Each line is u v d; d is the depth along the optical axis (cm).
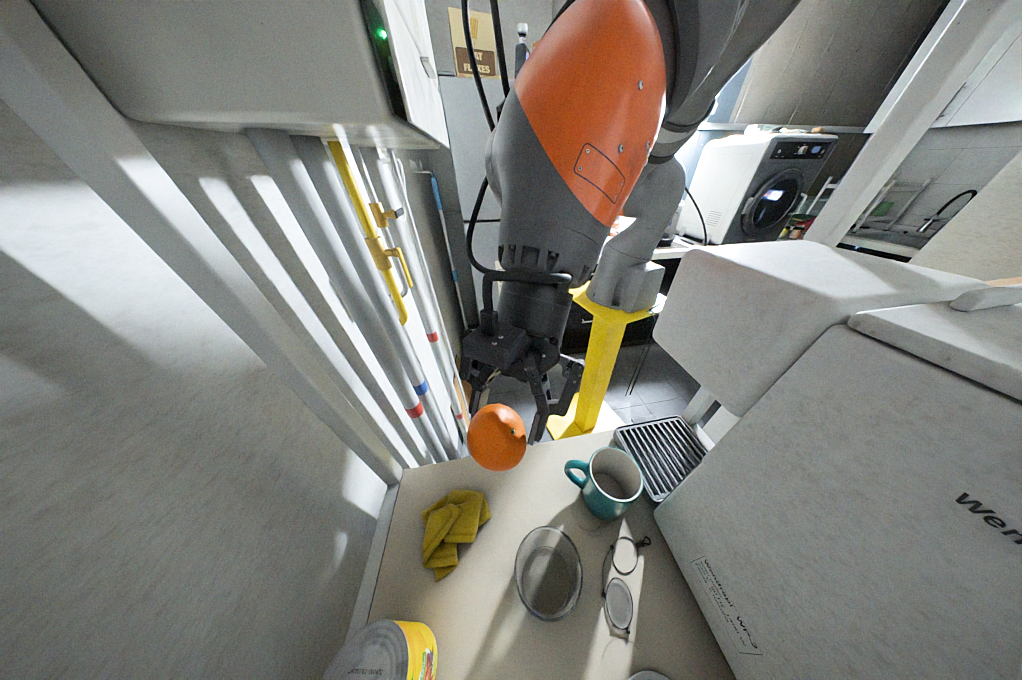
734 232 154.1
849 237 176.8
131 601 16.5
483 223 114.4
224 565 21.8
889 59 166.6
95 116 12.9
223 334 24.1
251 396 26.0
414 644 22.9
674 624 28.9
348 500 39.0
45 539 13.8
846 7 146.0
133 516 17.0
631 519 37.5
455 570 32.9
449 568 32.8
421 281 96.7
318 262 38.9
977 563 10.9
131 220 15.0
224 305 19.0
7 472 13.0
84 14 15.7
